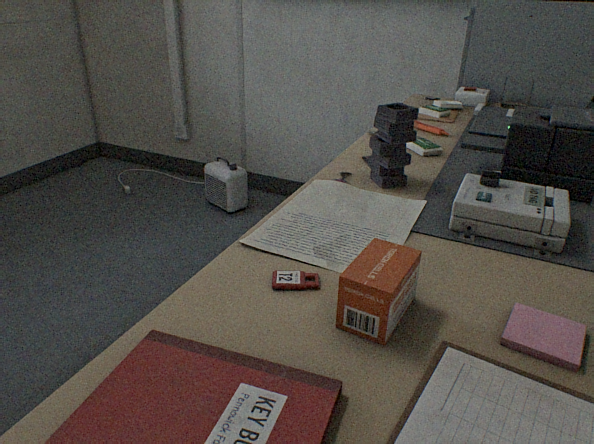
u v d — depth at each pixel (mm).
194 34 2487
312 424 413
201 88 2604
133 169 2936
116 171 2917
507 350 523
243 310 575
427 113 1366
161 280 1911
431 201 853
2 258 2031
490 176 783
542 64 1455
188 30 2492
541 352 508
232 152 2689
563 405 452
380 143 880
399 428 427
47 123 2744
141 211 2447
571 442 416
